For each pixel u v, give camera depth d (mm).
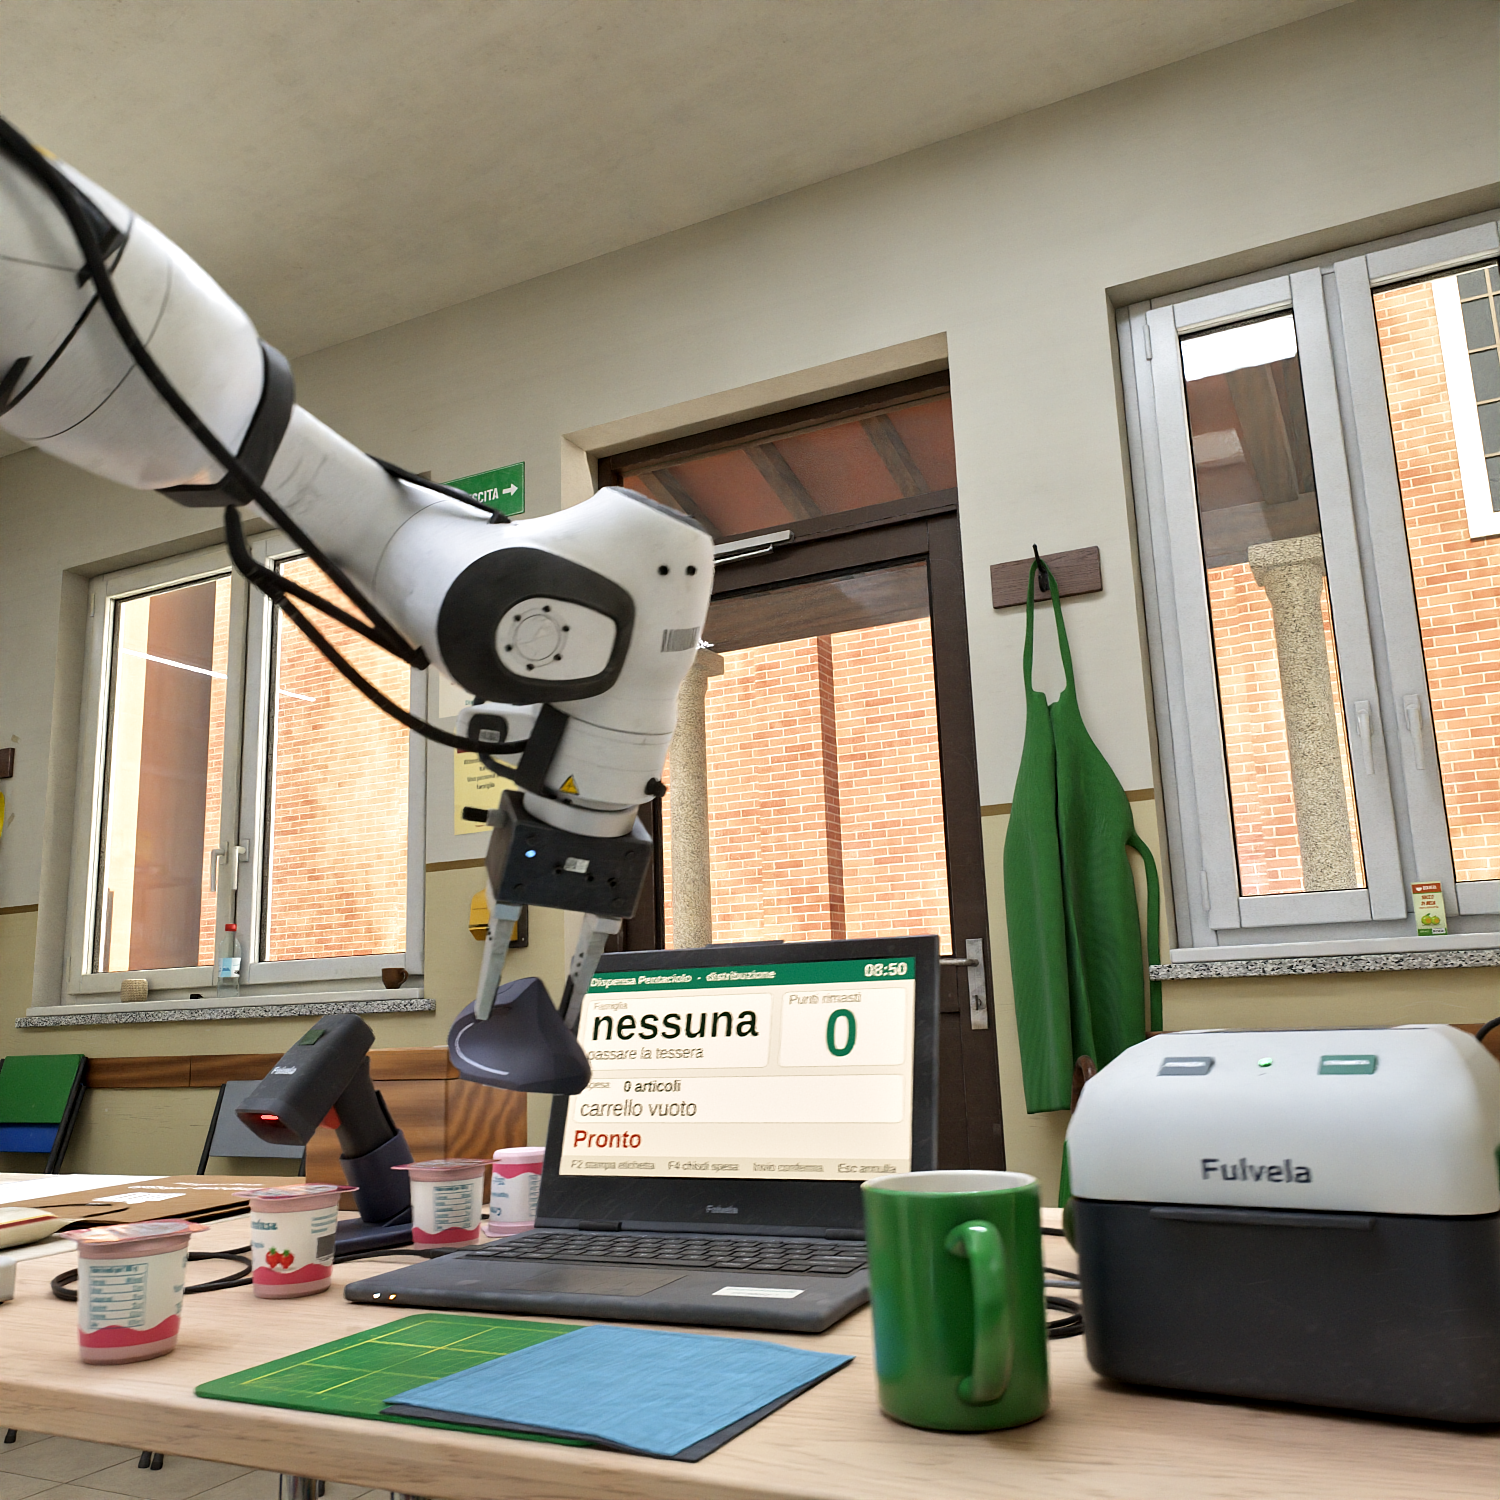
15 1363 717
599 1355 670
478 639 691
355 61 2866
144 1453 2897
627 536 738
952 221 3146
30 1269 1008
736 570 3500
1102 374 2913
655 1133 1035
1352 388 2738
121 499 4401
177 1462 2917
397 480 772
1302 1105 577
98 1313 709
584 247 3587
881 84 2995
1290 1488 470
